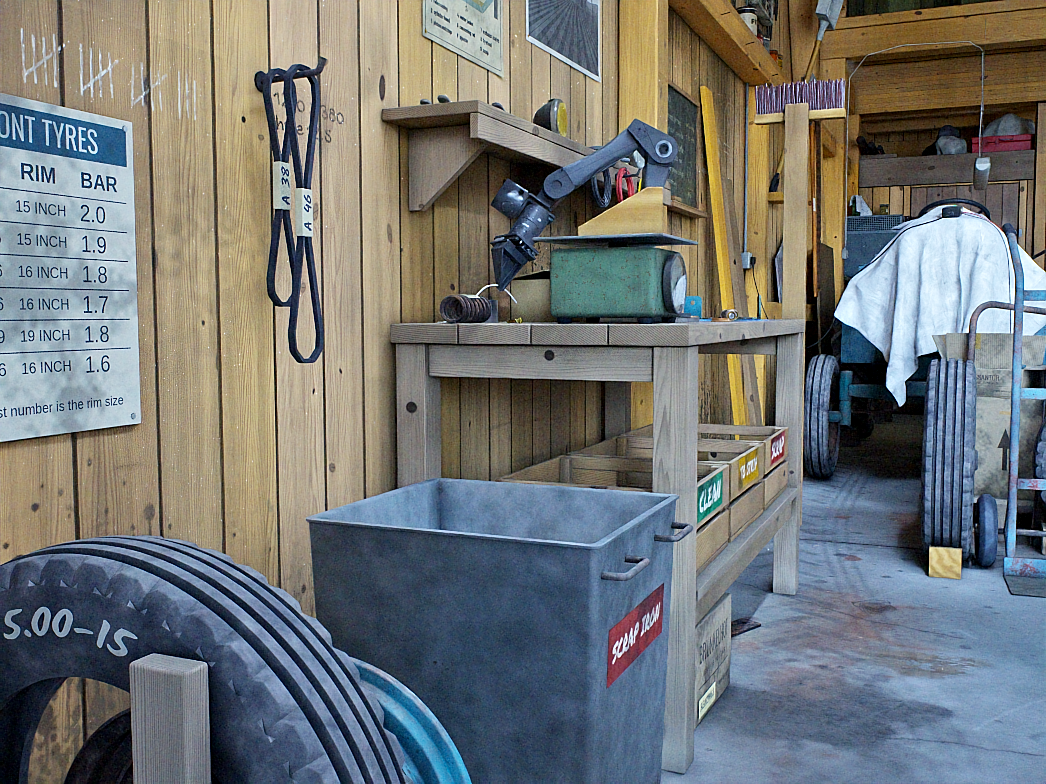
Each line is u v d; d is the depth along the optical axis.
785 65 6.540
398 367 2.125
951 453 3.278
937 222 4.691
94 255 1.411
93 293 1.411
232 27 1.670
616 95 3.475
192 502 1.616
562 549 1.464
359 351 2.048
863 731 2.128
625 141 2.260
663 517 1.763
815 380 5.136
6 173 1.277
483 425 2.585
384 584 1.594
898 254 4.769
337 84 1.952
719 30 4.370
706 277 4.728
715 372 4.952
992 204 8.586
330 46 1.927
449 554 1.541
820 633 2.781
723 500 2.296
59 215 1.354
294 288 1.707
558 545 1.460
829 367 5.191
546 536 1.938
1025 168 8.456
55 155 1.345
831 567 3.501
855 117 8.932
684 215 4.337
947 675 2.453
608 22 3.374
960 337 4.120
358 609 1.619
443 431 2.386
